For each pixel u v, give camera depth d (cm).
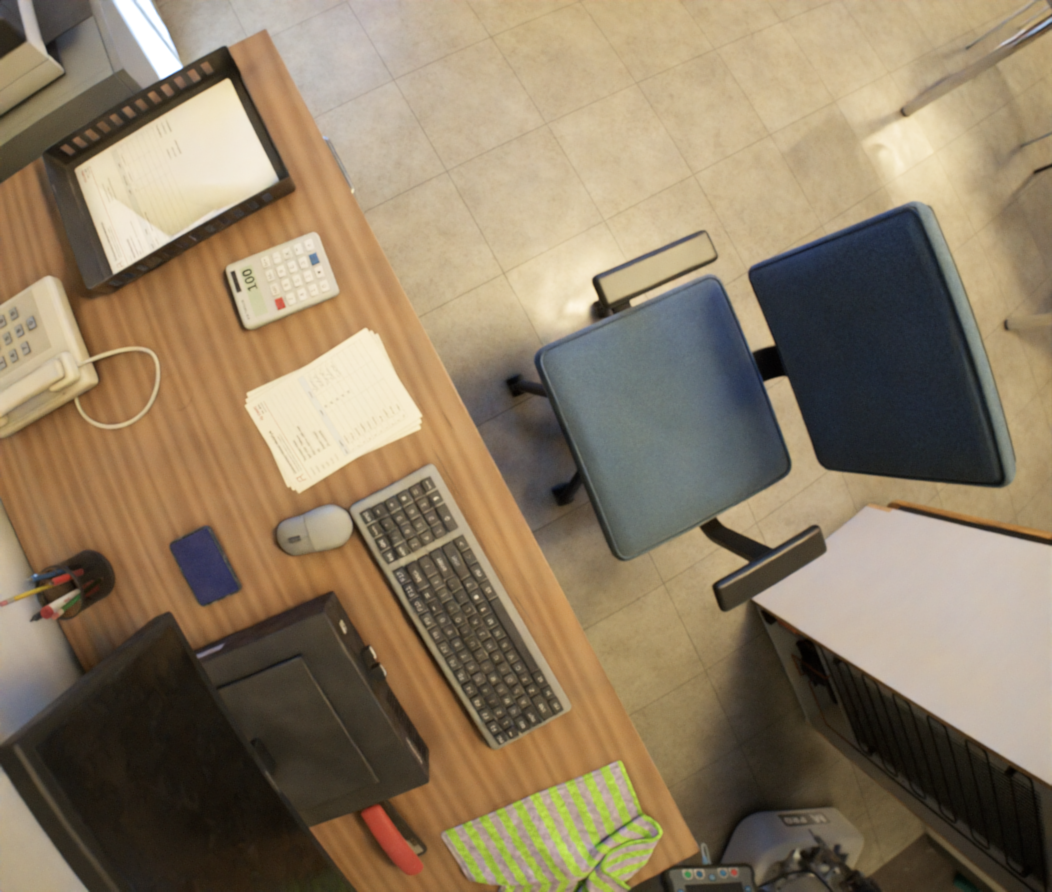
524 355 157.3
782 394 155.6
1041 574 81.5
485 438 154.9
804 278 87.0
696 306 112.0
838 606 120.4
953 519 118.2
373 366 83.1
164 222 85.4
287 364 83.5
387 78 166.6
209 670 69.7
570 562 150.9
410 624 79.2
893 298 70.8
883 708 97.8
